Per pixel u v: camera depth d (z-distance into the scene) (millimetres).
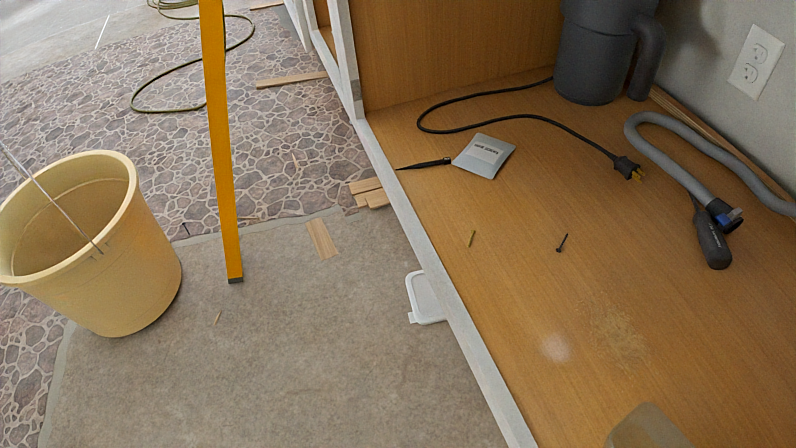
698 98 768
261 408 666
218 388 690
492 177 686
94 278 605
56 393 690
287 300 793
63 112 1313
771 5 562
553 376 482
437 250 609
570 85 792
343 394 673
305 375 697
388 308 768
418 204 669
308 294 798
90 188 750
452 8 739
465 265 589
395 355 710
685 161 695
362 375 692
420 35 757
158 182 1034
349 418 649
